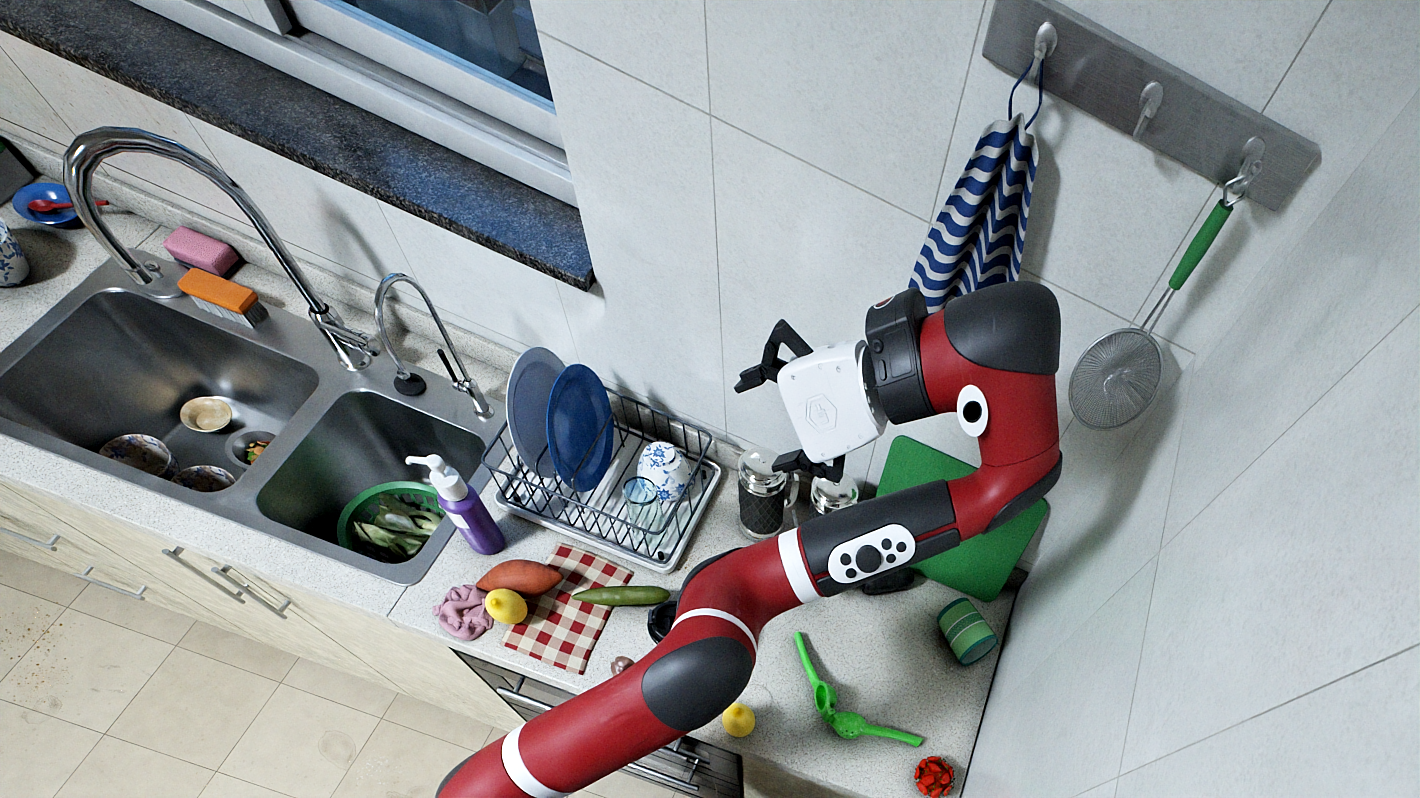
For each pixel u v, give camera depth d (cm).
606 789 176.4
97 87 87.8
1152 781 50.5
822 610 113.4
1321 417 45.8
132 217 105.1
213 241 103.7
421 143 89.5
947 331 52.4
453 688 137.4
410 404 106.5
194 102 83.1
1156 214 64.4
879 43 59.1
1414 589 32.4
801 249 78.5
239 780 157.3
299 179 91.3
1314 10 49.6
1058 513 104.8
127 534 106.0
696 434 112.2
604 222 83.1
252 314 104.0
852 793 106.8
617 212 81.4
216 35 85.8
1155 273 69.2
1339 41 50.6
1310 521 42.7
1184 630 54.2
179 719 158.1
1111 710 62.8
